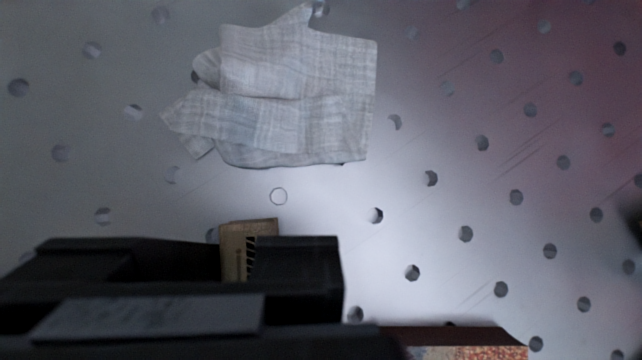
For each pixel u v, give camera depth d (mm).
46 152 161
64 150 169
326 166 179
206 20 175
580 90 203
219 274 141
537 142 197
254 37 168
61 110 163
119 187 164
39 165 160
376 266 179
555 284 192
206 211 169
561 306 192
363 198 180
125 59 168
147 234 164
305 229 175
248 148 161
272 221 139
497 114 194
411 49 190
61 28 165
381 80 186
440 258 184
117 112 166
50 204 159
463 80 193
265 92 156
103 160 164
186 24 174
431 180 196
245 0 179
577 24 206
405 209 183
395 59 188
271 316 57
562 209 196
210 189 170
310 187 177
